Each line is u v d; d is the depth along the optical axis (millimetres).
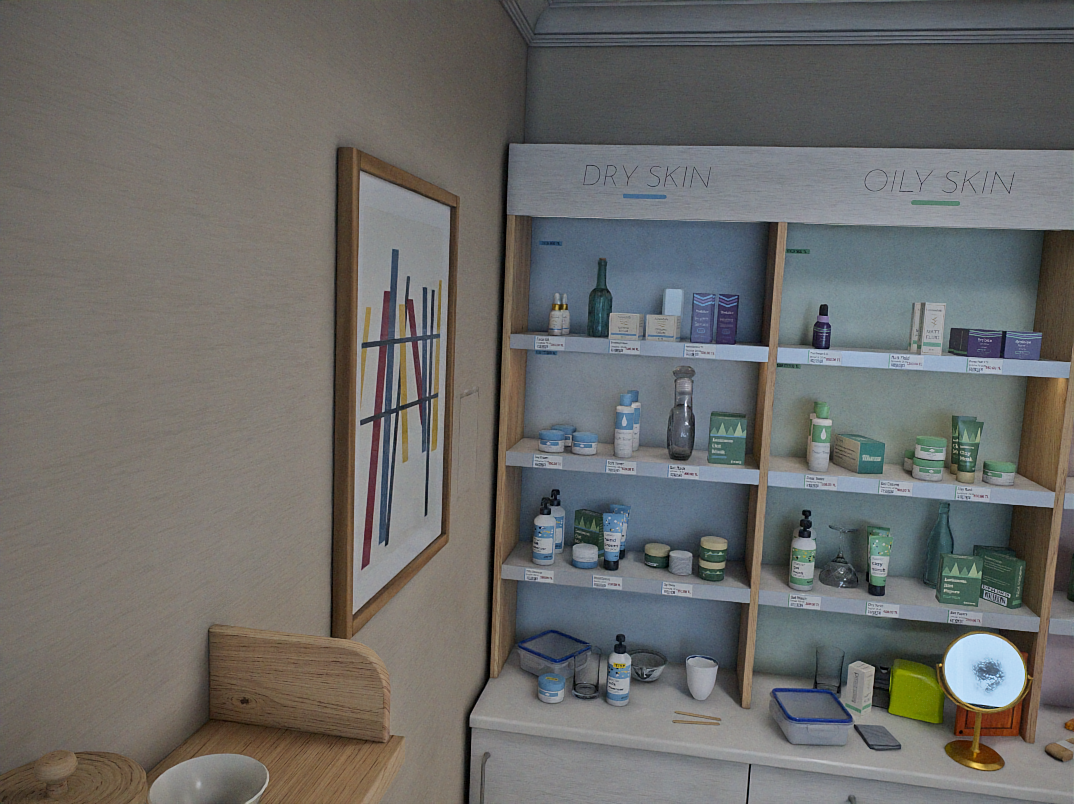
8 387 576
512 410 2113
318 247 1039
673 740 1874
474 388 1858
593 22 2133
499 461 2073
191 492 801
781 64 2090
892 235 2065
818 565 2186
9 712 595
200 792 705
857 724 1962
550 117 2202
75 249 631
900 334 2087
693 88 2133
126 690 723
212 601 850
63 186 615
